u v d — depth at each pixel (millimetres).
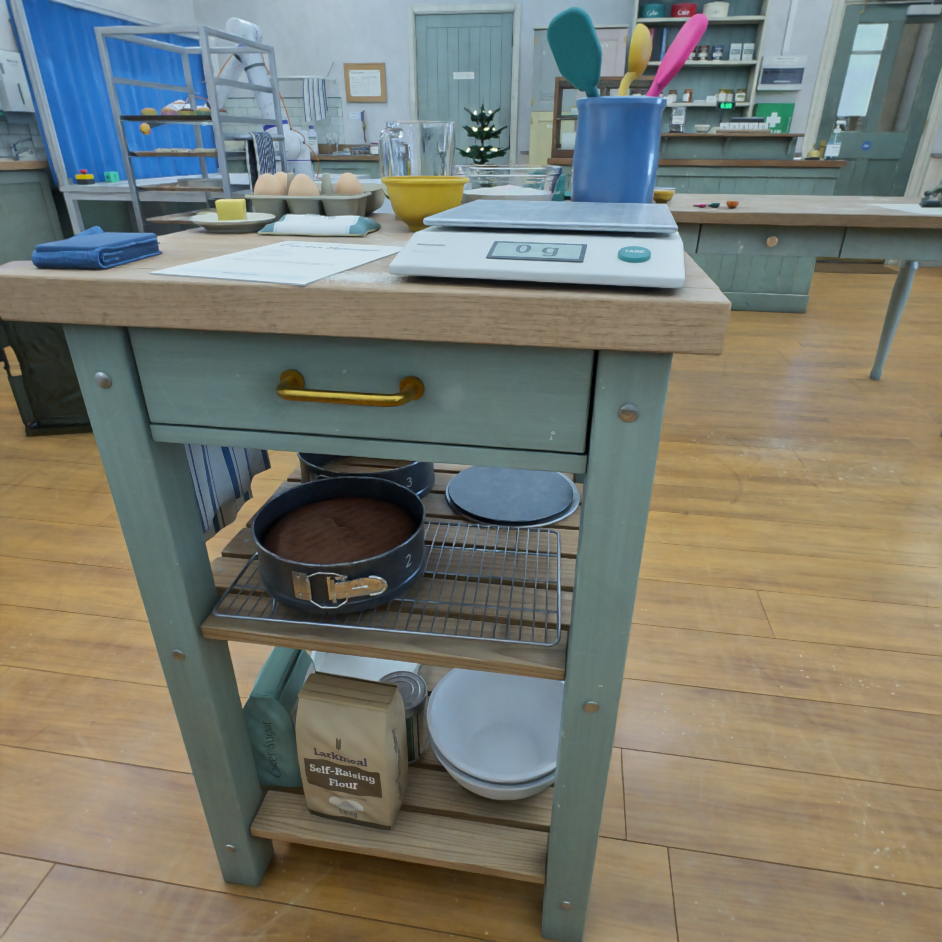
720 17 5145
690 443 2400
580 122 834
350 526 797
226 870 952
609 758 719
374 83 6021
